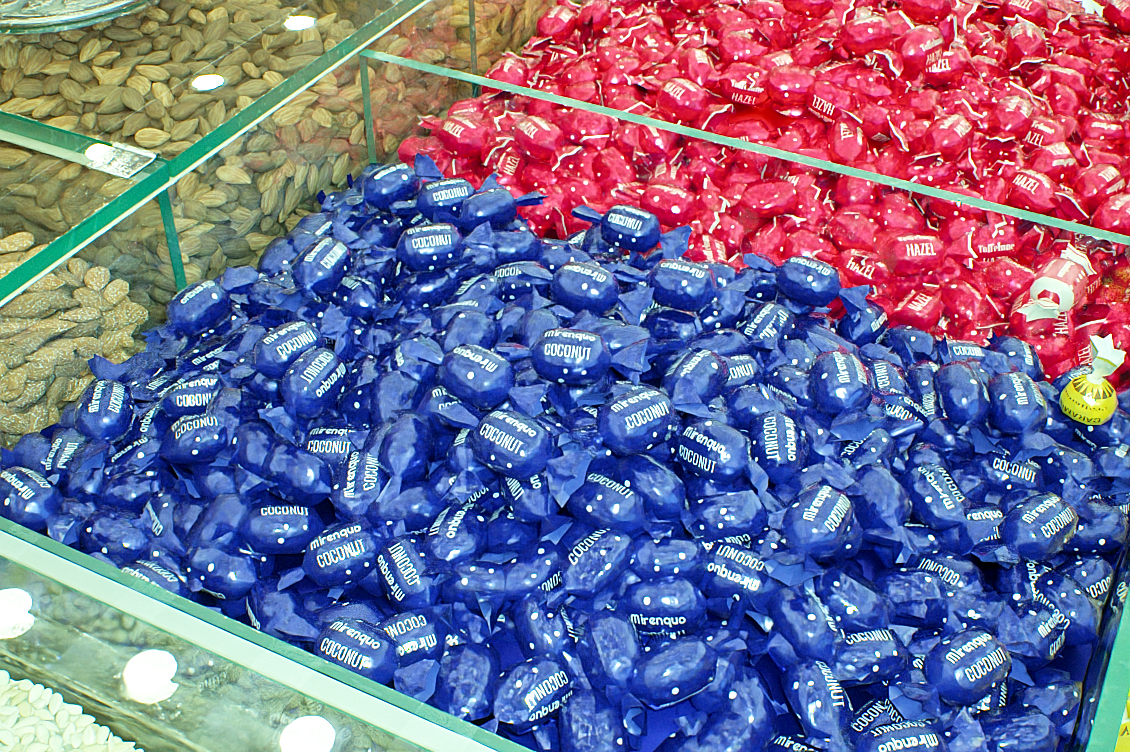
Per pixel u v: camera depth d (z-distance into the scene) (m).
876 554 0.573
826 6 0.854
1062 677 0.536
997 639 0.493
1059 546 0.539
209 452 0.582
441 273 0.672
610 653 0.492
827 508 0.513
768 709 0.494
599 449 0.520
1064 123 0.818
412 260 0.655
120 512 0.573
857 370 0.578
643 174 0.828
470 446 0.539
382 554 0.529
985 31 0.959
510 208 0.720
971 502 0.582
